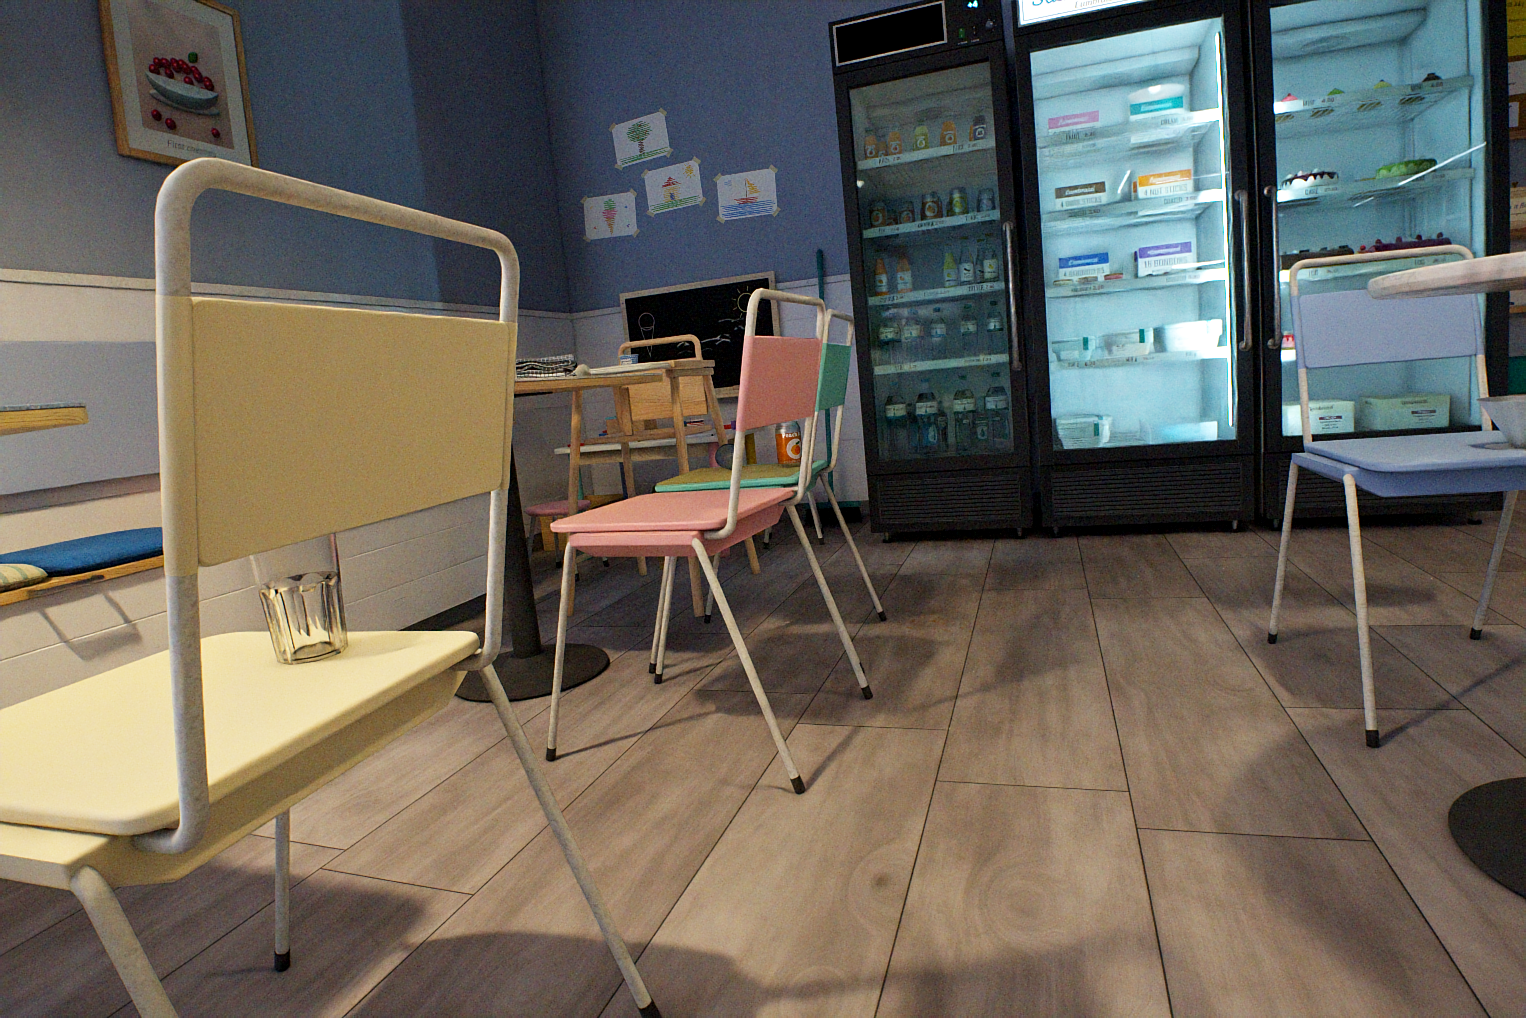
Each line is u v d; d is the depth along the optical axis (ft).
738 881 3.690
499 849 4.149
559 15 13.214
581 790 4.718
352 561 7.346
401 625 7.879
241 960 3.395
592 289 13.868
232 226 8.054
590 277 13.842
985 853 3.708
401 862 4.098
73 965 3.415
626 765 4.991
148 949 3.506
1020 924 3.200
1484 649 5.289
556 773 4.969
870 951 3.141
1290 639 5.894
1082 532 10.230
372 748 2.292
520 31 12.930
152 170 7.275
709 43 12.494
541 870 3.924
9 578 4.756
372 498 1.925
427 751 5.471
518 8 12.894
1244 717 4.753
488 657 2.594
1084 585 7.877
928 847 3.806
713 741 5.218
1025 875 3.512
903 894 3.475
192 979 3.286
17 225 6.207
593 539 4.697
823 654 6.672
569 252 13.891
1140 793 4.064
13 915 3.828
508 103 12.573
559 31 13.262
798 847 3.919
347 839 4.374
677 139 12.928
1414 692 4.796
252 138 8.203
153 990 1.510
